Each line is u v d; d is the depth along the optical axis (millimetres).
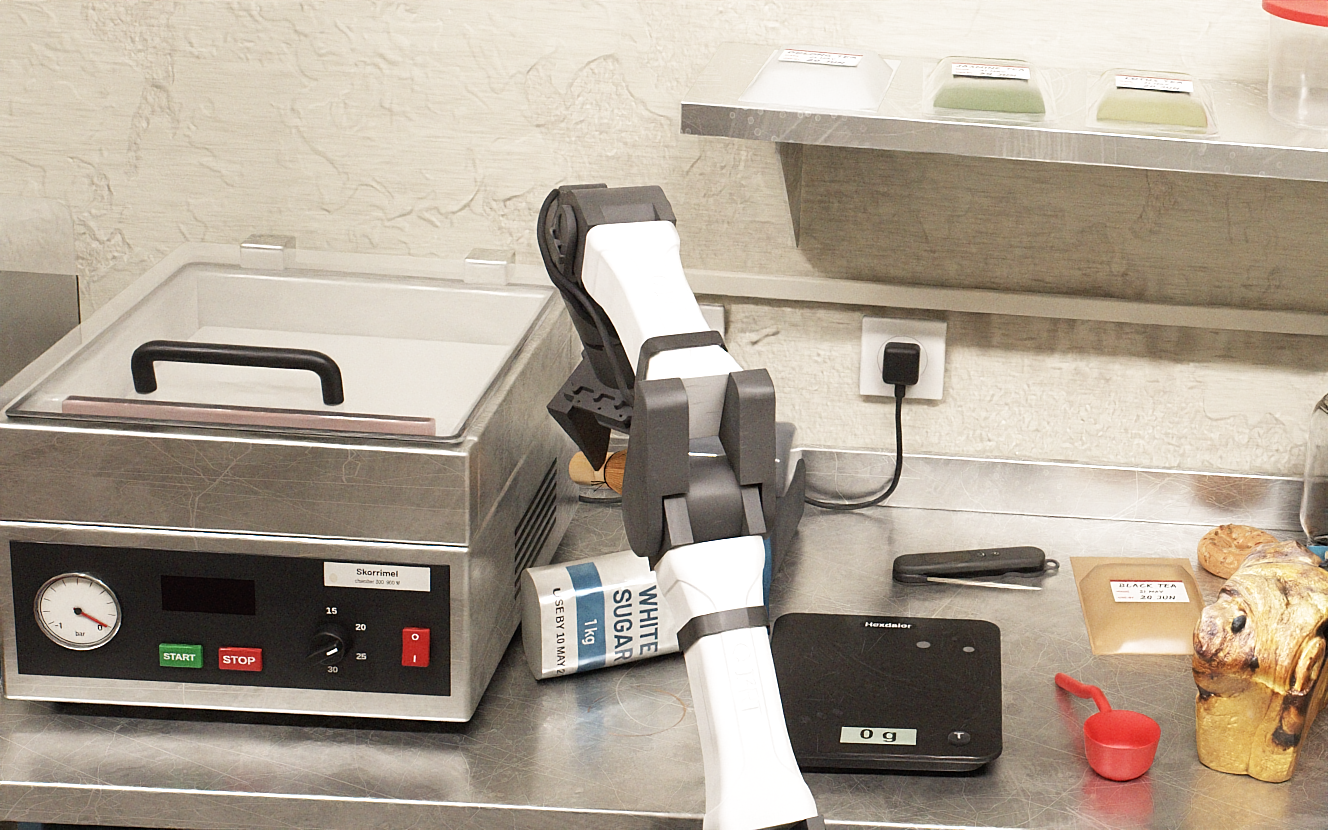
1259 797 1814
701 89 1960
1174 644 2037
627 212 1653
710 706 1471
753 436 1521
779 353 2244
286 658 1750
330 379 1703
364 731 1783
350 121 2148
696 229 2201
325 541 1726
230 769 1713
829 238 2212
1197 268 2245
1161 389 2281
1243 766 1838
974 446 2287
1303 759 1878
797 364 2249
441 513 1724
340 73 2134
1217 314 2247
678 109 2165
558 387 2033
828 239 2212
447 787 1718
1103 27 2167
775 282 2209
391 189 2170
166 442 1693
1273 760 1825
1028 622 2068
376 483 1713
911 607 2075
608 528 2174
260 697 1760
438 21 2126
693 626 1485
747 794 1449
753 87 1940
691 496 1511
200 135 2143
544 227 1692
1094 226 2226
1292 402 2294
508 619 1892
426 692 1766
